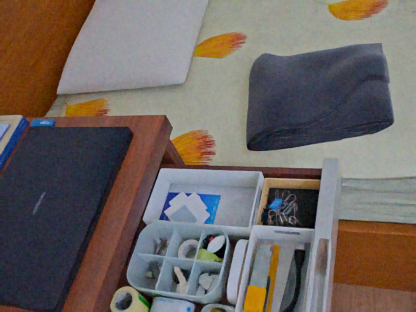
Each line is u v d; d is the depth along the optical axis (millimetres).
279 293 688
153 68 1126
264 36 1197
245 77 1125
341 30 1122
